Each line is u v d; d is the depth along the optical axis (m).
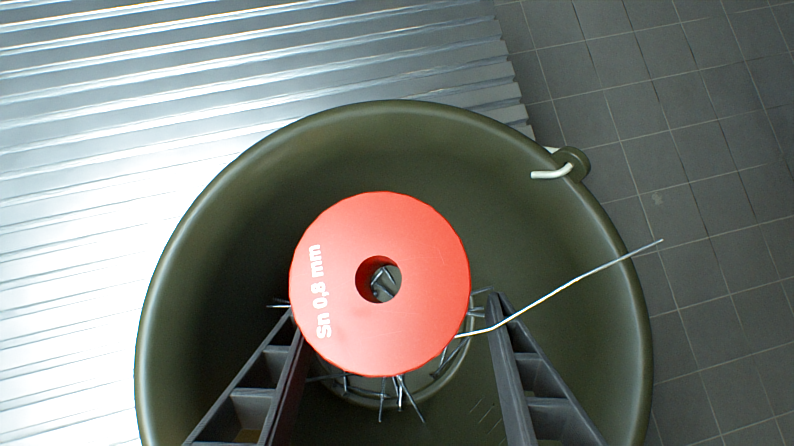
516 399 0.099
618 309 0.267
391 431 0.405
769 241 1.445
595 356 0.277
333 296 0.115
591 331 0.283
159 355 0.235
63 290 0.450
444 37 0.546
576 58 1.510
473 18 0.557
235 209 0.262
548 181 0.277
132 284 0.469
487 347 0.433
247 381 0.106
